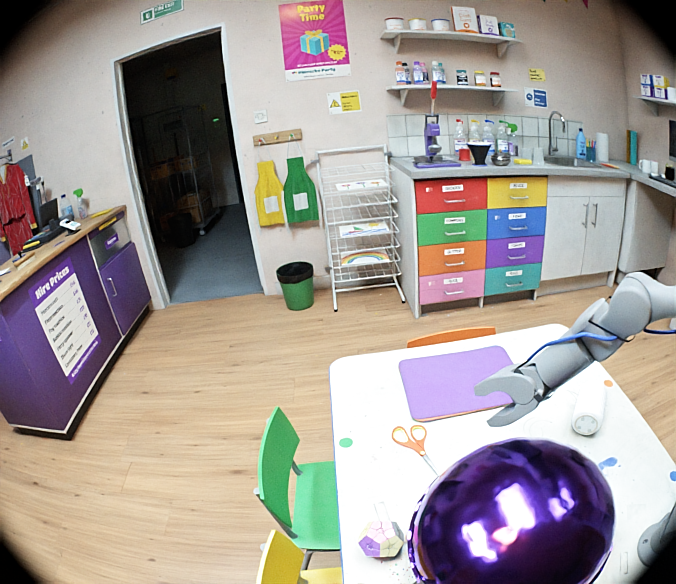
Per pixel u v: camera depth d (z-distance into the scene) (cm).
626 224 208.9
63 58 182.3
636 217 199.1
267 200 247.0
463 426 78.3
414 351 105.9
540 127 231.2
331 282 282.7
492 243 211.2
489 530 37.7
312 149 238.0
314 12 192.7
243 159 238.0
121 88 210.4
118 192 239.8
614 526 33.7
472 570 34.8
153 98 505.1
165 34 189.9
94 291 201.0
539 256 216.3
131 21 180.0
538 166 192.0
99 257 210.2
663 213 197.5
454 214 202.4
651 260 215.5
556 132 232.4
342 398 92.4
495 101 220.1
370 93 221.9
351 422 84.6
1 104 185.8
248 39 199.3
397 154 240.9
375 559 52.7
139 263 263.7
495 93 216.3
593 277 233.5
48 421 144.3
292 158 232.8
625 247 214.6
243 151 235.5
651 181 167.5
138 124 522.4
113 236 229.6
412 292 232.6
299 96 220.8
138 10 176.5
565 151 239.2
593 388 69.3
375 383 96.0
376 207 258.4
